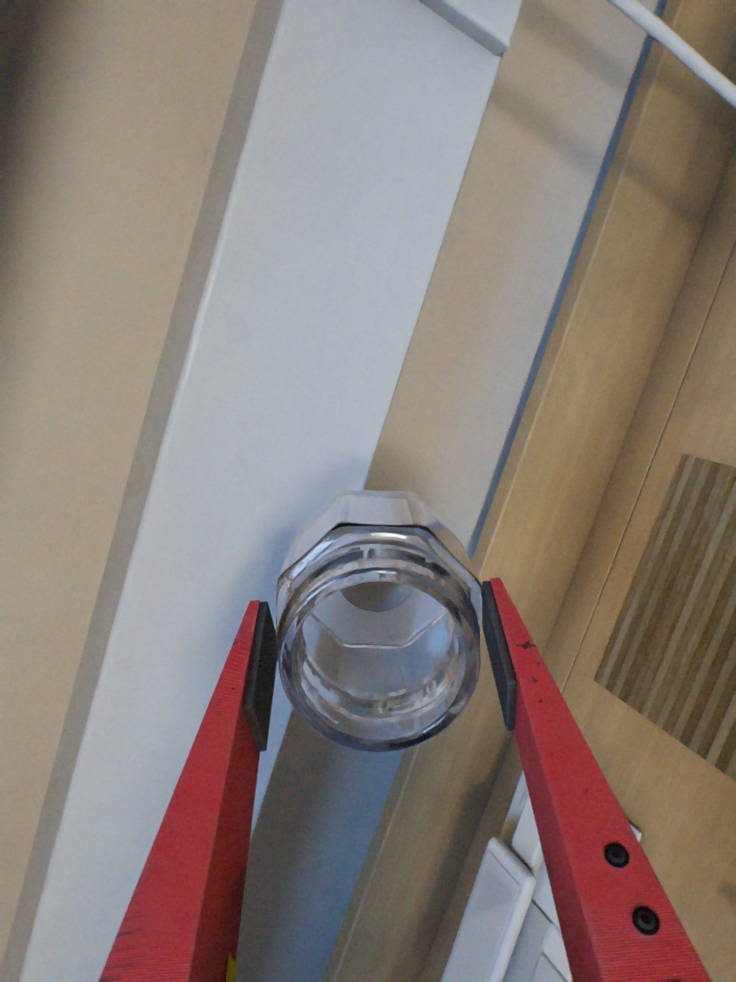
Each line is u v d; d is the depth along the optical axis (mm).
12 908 393
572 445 448
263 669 150
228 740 126
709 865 362
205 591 269
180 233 332
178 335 259
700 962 87
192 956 94
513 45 385
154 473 248
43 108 292
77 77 294
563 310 425
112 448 346
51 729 374
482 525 478
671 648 408
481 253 414
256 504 268
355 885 523
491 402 451
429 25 246
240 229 236
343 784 487
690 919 365
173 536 256
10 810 376
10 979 300
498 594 155
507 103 394
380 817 483
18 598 346
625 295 433
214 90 321
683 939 89
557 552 471
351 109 241
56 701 370
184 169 325
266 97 227
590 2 400
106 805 275
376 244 260
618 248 419
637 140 402
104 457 346
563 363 425
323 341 262
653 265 436
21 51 283
